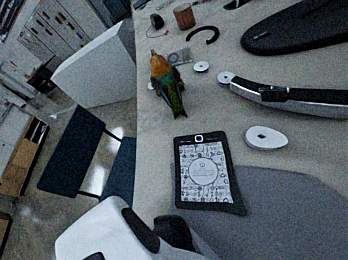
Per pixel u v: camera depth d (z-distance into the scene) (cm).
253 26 24.0
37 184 43.0
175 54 42.8
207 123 24.9
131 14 348.4
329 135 13.0
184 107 31.1
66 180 49.6
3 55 409.1
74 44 328.7
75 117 54.8
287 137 14.2
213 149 20.9
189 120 28.4
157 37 57.9
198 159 22.0
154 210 22.8
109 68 123.1
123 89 141.3
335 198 11.3
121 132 132.8
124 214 6.2
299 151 13.2
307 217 11.3
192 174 21.3
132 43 115.1
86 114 58.2
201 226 15.4
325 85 15.0
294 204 11.8
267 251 11.4
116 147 126.2
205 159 21.0
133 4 123.1
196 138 24.5
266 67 19.7
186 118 29.2
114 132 139.5
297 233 11.2
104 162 125.5
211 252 8.6
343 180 11.6
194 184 19.9
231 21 31.2
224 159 18.4
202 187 18.6
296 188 12.1
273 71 18.7
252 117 18.1
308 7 19.6
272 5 25.4
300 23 18.8
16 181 186.3
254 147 15.8
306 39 17.5
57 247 6.7
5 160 183.3
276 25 20.8
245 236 12.3
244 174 15.1
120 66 116.6
